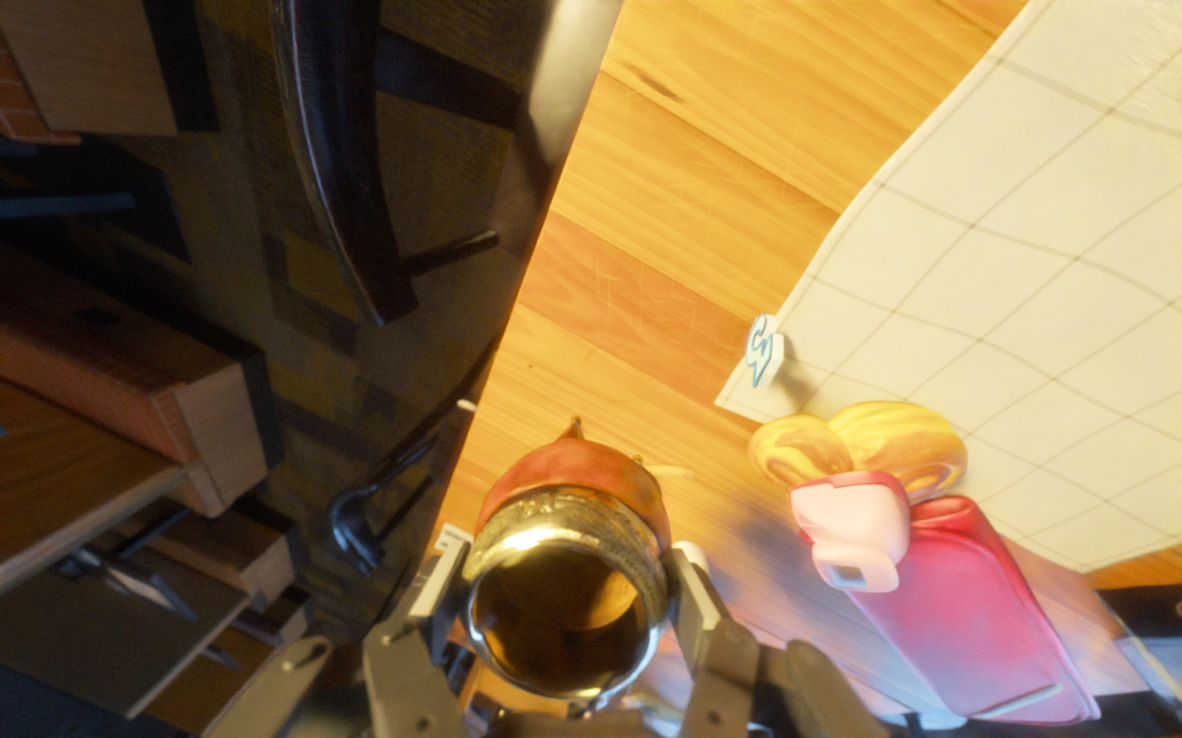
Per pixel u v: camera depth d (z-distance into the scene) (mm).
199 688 3493
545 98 463
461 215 1063
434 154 985
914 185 211
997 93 184
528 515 113
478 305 1229
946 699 454
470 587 111
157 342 1499
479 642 116
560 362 353
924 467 258
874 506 252
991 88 183
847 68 192
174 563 2690
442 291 1236
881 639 472
